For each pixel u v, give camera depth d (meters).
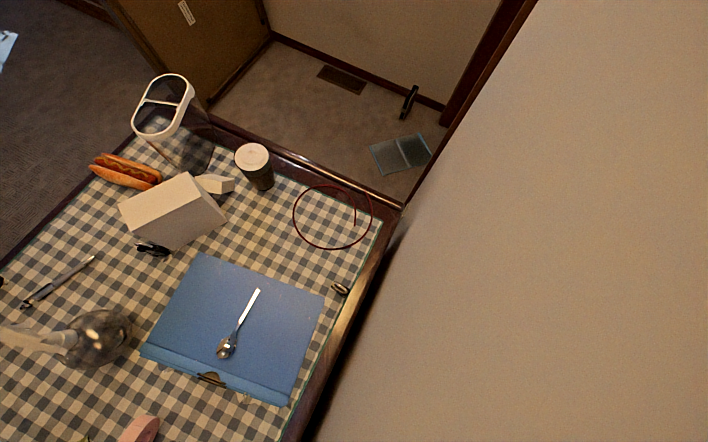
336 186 0.698
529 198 0.156
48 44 1.721
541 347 0.097
